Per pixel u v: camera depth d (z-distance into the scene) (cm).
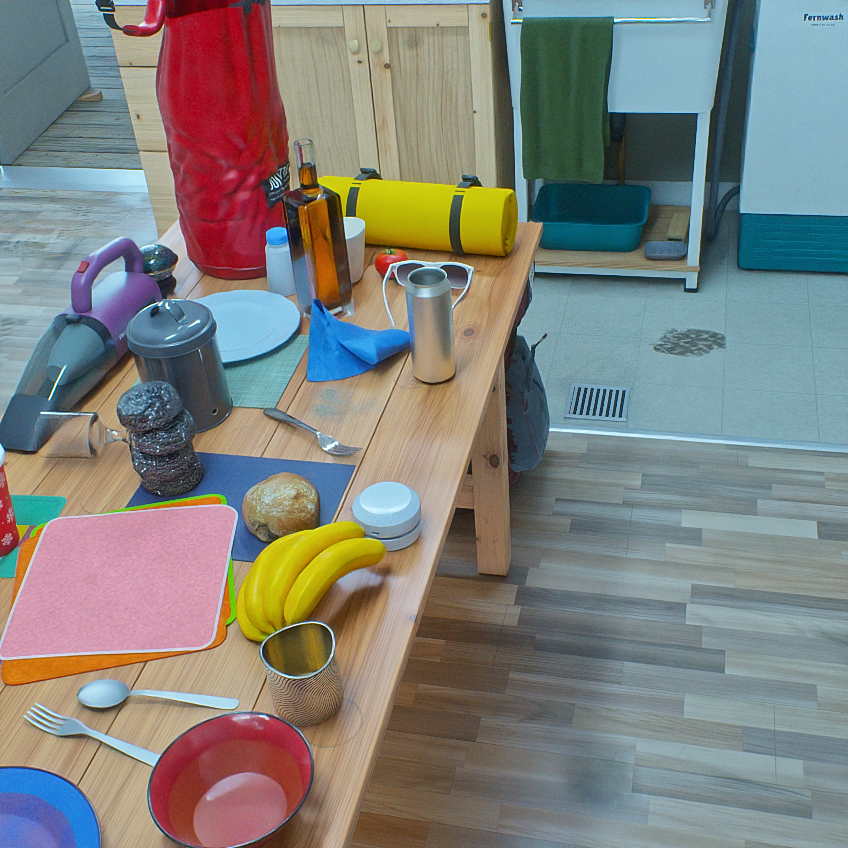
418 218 201.0
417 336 167.3
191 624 133.3
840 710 212.0
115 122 492.2
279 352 182.2
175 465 151.2
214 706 123.6
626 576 244.3
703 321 326.3
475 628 235.0
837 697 214.4
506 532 241.2
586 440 284.5
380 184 204.3
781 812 195.5
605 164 383.7
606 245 344.0
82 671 129.2
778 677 219.2
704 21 285.8
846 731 208.1
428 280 168.6
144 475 151.7
